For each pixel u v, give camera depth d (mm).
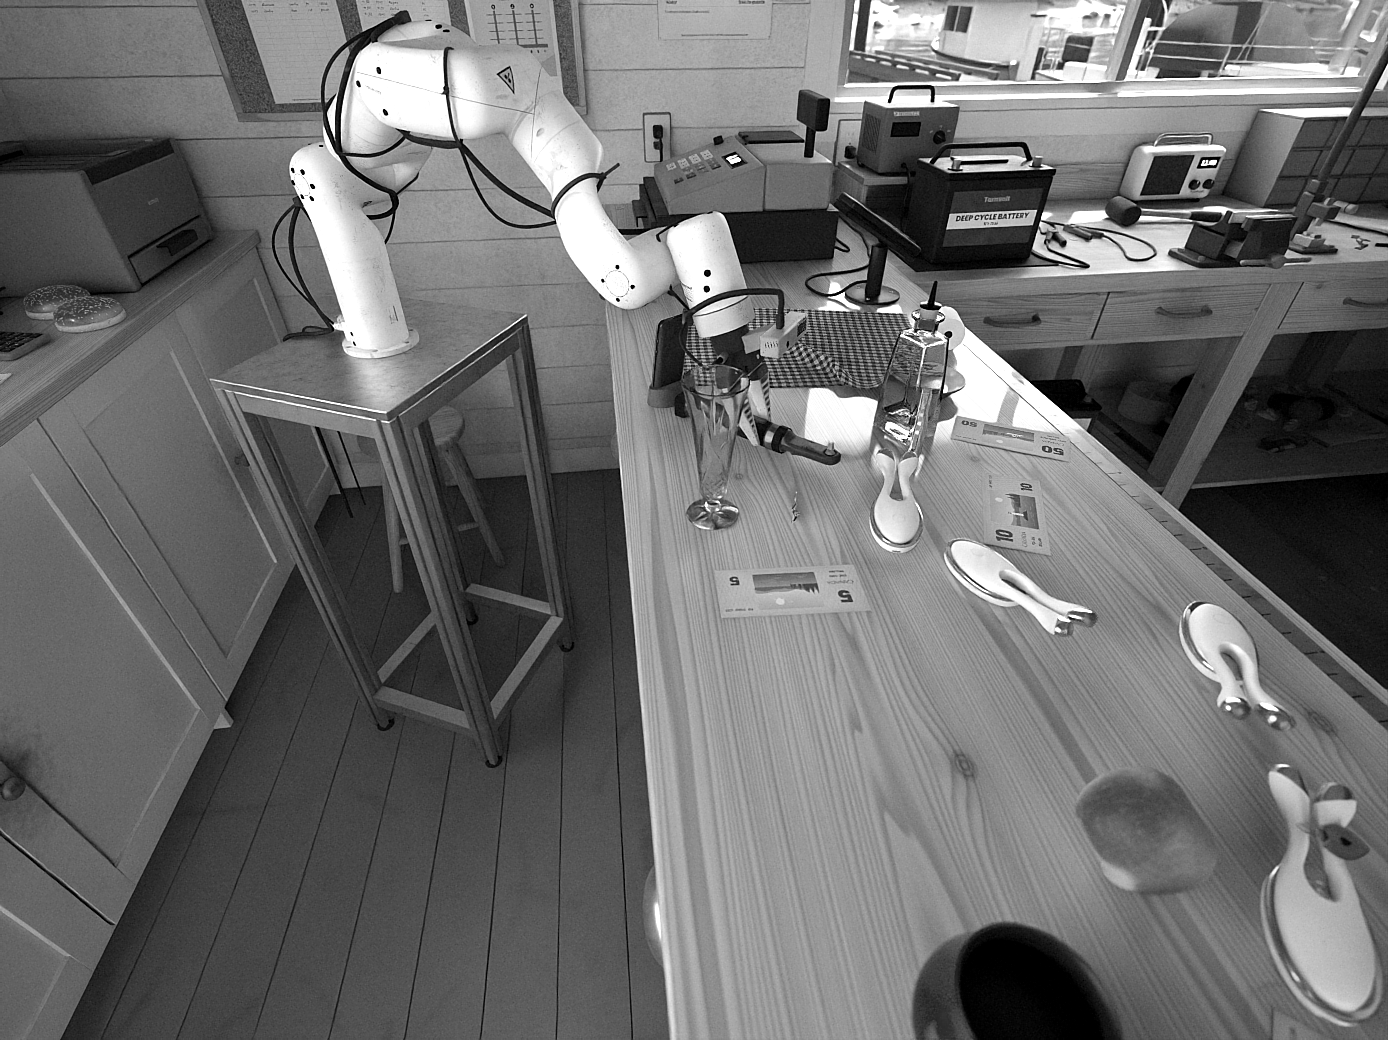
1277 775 504
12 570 1095
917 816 516
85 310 1325
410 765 1588
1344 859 489
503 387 2328
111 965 1262
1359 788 533
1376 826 509
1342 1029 409
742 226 1509
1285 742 566
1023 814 517
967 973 418
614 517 2337
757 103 1908
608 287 807
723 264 799
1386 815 515
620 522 2315
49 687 1146
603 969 1255
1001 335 1706
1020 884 476
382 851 1429
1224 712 554
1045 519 804
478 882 1379
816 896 470
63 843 1140
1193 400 1971
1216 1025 411
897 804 523
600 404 2414
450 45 824
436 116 763
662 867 486
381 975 1249
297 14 1655
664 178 1625
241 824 1476
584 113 1853
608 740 1640
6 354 1224
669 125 1893
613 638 1899
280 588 1924
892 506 784
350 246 1059
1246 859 489
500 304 2156
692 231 780
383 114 798
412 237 2005
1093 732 574
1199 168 2058
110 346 1312
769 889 474
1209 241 1635
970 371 1119
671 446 937
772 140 1648
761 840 501
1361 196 2098
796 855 493
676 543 772
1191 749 561
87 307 1330
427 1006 1210
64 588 1193
